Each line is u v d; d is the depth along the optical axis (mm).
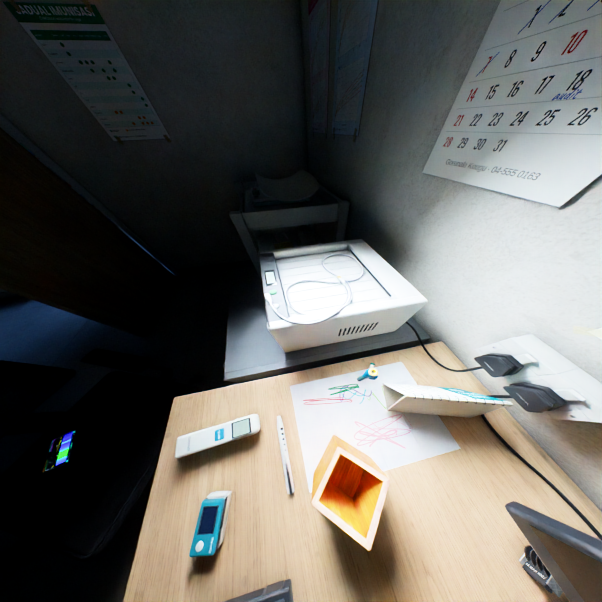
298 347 485
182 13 705
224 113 957
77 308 949
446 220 389
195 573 247
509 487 295
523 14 217
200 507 271
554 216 241
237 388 420
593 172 201
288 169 1244
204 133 1008
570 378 245
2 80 751
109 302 1125
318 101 818
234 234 1600
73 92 810
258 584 239
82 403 638
